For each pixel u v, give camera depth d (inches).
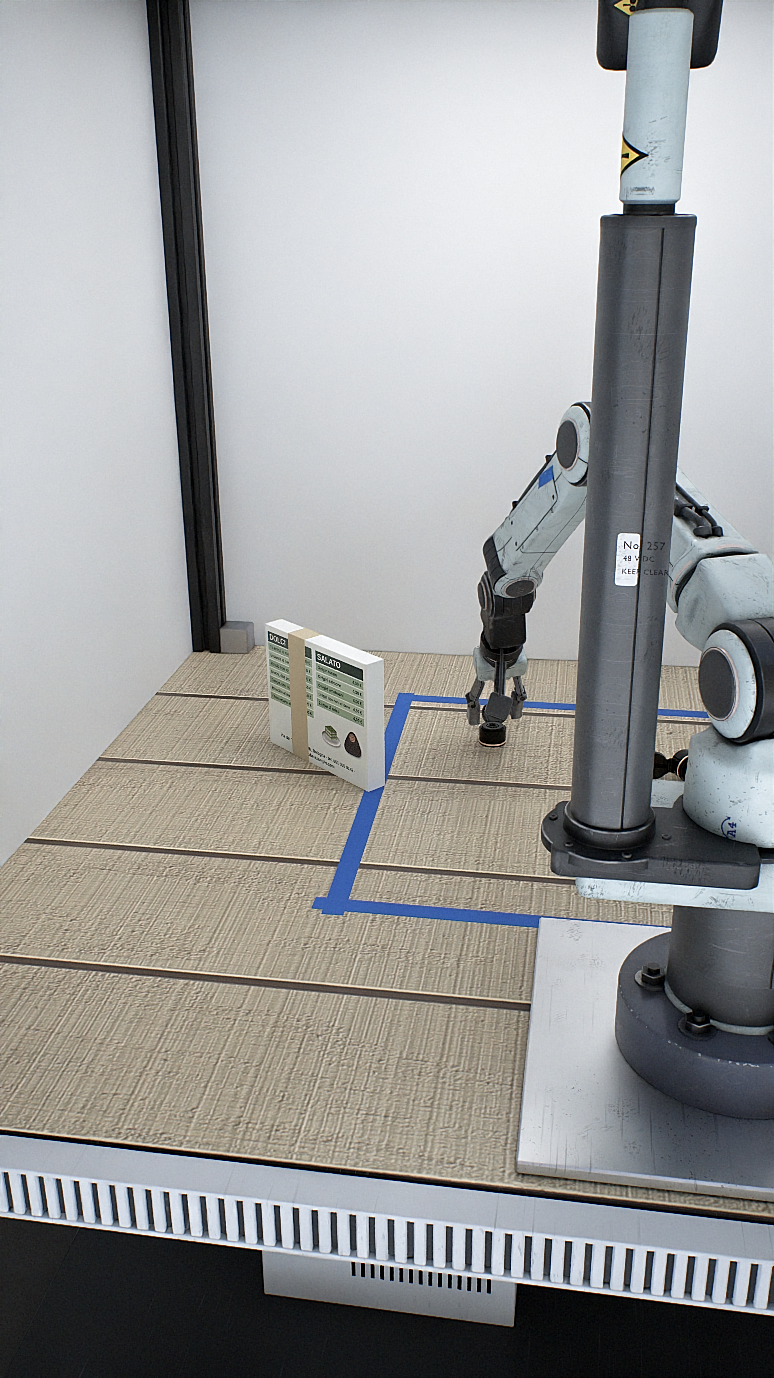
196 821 50.41
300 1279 51.55
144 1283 52.81
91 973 40.75
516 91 57.08
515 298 60.44
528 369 61.58
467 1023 38.12
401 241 60.35
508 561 46.46
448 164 58.71
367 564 66.75
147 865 47.19
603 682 30.37
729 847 31.80
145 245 58.44
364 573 66.97
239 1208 32.22
